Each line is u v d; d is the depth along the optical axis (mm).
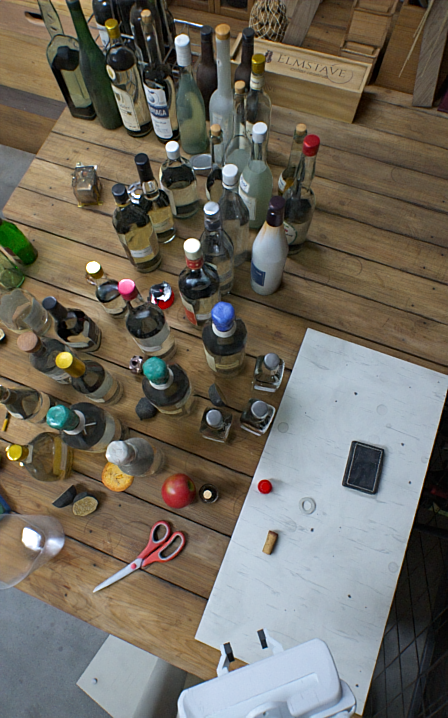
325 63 1095
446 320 976
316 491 877
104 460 921
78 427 698
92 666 1544
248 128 990
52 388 974
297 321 992
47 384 977
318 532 854
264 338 984
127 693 1514
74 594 847
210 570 849
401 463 885
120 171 1139
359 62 1083
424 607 1560
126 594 843
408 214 1060
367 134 1136
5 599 1633
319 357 959
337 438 906
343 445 901
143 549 866
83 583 852
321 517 862
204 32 956
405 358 955
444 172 1091
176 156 910
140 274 1047
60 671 1555
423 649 1453
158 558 849
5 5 1424
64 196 1124
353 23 1071
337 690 478
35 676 1554
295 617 812
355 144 1129
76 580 855
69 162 1156
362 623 804
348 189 1089
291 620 811
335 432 910
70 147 1170
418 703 1395
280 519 865
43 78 1683
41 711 1521
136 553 864
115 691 1518
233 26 1273
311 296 1009
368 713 1474
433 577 1587
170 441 927
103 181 1132
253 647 801
